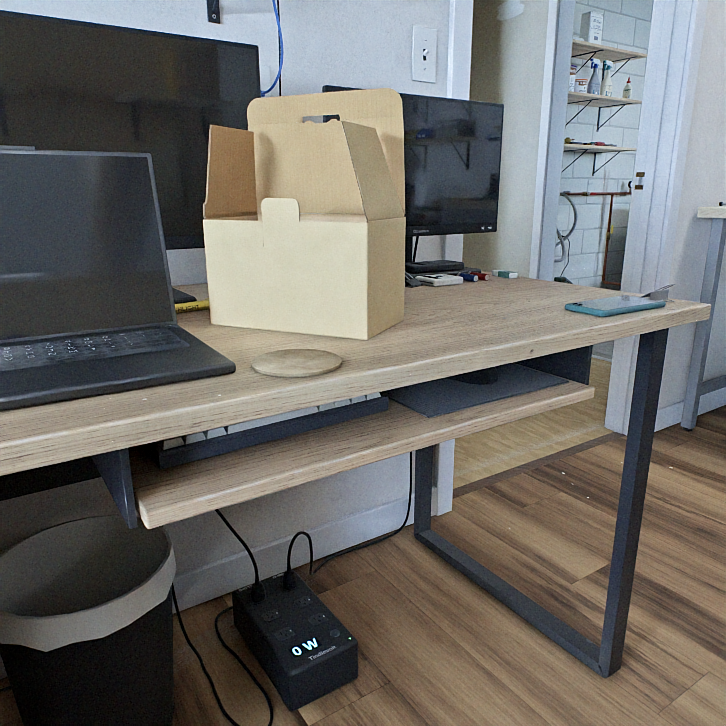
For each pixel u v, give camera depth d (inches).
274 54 46.71
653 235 82.49
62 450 17.73
